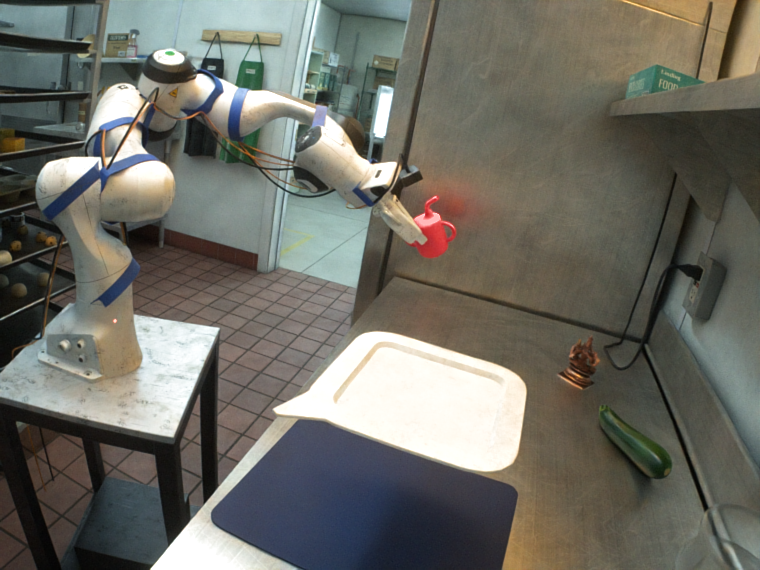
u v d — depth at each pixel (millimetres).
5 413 698
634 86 895
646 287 1169
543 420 804
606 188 1125
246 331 2721
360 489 587
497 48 1089
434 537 531
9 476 751
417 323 1074
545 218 1190
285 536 494
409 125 1210
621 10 973
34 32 3350
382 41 7240
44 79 3466
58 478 1428
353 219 5373
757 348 672
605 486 656
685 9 924
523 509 597
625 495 639
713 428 710
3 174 1569
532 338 1110
